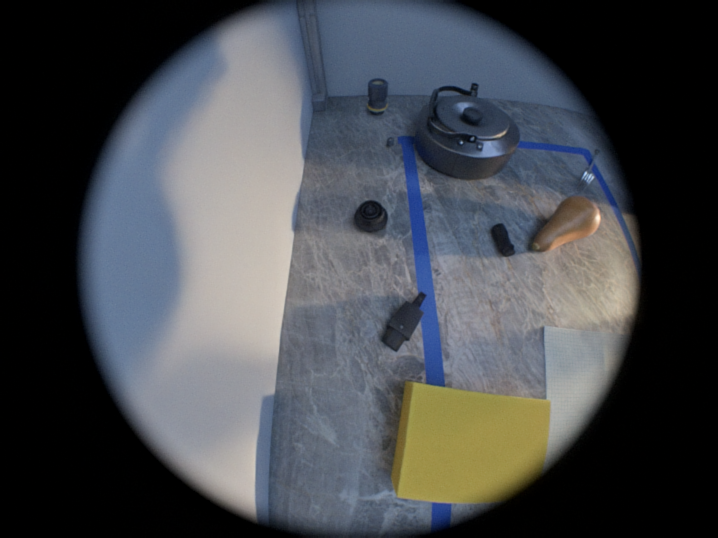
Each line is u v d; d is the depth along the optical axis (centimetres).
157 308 12.2
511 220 38.5
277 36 28.4
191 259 15.2
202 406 15.3
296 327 32.3
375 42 44.1
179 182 13.9
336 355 30.6
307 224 39.4
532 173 43.0
